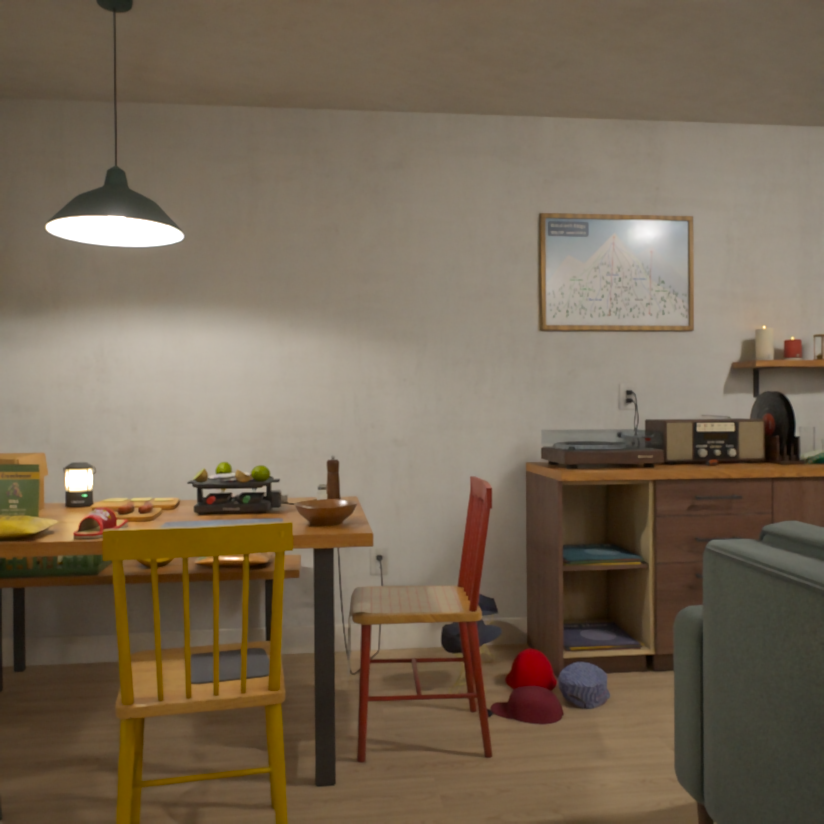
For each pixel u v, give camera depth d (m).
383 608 2.482
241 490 3.439
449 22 2.692
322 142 3.471
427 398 3.531
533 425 3.588
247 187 3.435
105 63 2.991
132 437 3.384
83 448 3.361
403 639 3.510
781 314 3.723
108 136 3.367
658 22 2.704
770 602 1.531
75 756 2.459
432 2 2.557
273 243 3.449
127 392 3.381
